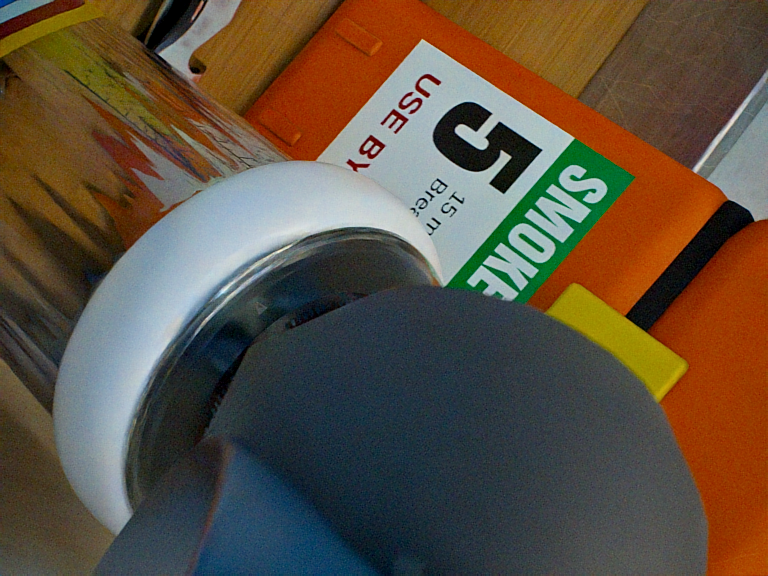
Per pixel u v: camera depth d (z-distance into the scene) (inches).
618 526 1.98
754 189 20.68
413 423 1.97
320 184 10.22
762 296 13.69
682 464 2.17
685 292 14.19
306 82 17.33
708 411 13.44
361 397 2.02
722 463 13.18
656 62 21.56
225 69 17.34
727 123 20.69
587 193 15.03
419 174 16.04
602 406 2.07
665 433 2.18
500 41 20.28
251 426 2.07
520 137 15.68
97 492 10.22
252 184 10.07
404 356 2.06
